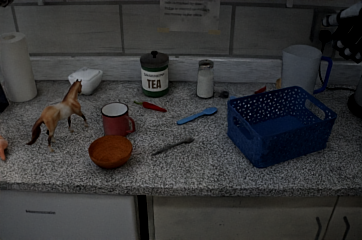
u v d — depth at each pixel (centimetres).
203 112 124.9
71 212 104.8
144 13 132.5
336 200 103.5
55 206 103.5
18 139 113.0
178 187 97.3
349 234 110.7
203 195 98.7
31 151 108.2
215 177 100.3
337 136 116.2
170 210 104.9
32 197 101.8
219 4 130.1
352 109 127.6
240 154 108.5
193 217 106.4
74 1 130.1
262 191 97.7
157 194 98.7
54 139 111.2
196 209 104.6
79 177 99.5
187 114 125.8
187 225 108.4
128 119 114.1
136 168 102.9
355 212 105.2
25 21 134.1
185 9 131.3
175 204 103.5
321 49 139.1
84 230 109.0
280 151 102.8
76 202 102.4
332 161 106.0
